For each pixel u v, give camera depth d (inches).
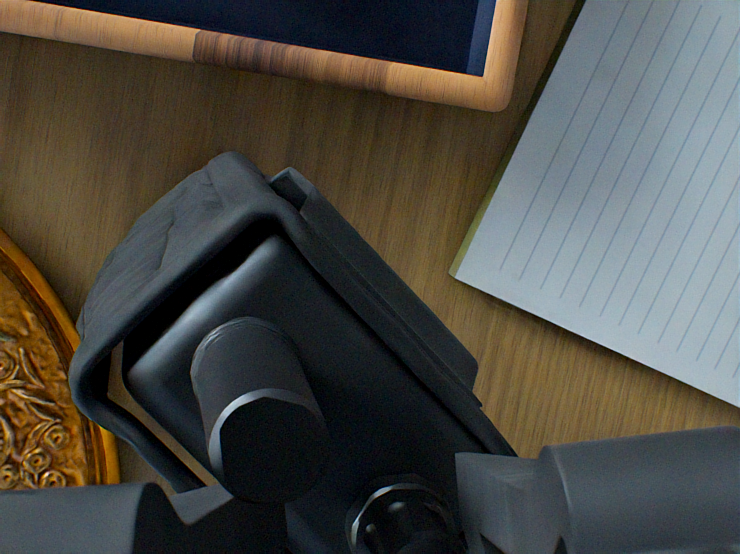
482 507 7.21
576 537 5.08
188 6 13.64
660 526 5.08
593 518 5.10
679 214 14.75
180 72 13.90
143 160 14.00
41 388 14.11
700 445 5.27
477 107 13.51
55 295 13.67
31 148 13.79
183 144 14.04
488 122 14.53
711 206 14.79
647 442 5.32
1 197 13.83
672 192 14.69
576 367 15.21
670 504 5.11
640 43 14.33
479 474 7.20
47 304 13.68
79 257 14.07
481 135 14.55
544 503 5.57
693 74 14.49
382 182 14.46
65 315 13.72
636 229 14.70
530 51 14.47
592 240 14.64
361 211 14.48
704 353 15.10
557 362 15.16
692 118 14.58
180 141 14.03
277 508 7.89
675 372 15.08
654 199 14.67
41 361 14.07
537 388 15.18
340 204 14.43
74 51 13.69
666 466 5.20
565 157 14.42
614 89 14.37
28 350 14.03
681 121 14.56
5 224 13.88
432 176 14.54
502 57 13.43
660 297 14.89
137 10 13.57
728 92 14.59
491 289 14.55
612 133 14.46
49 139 13.80
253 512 7.25
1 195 13.82
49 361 14.09
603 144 14.46
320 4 13.86
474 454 7.86
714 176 14.74
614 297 14.80
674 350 15.03
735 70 14.56
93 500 5.29
